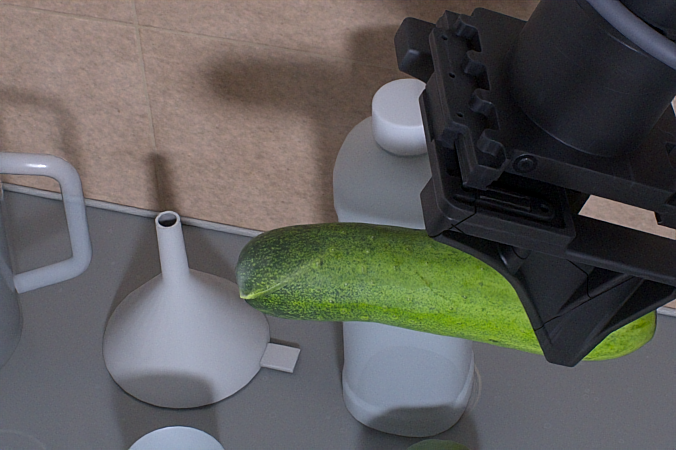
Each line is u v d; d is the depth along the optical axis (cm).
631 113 57.2
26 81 98.4
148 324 93.6
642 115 57.5
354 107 92.8
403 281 67.3
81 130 100.2
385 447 92.1
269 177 98.8
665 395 93.9
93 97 97.9
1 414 94.2
